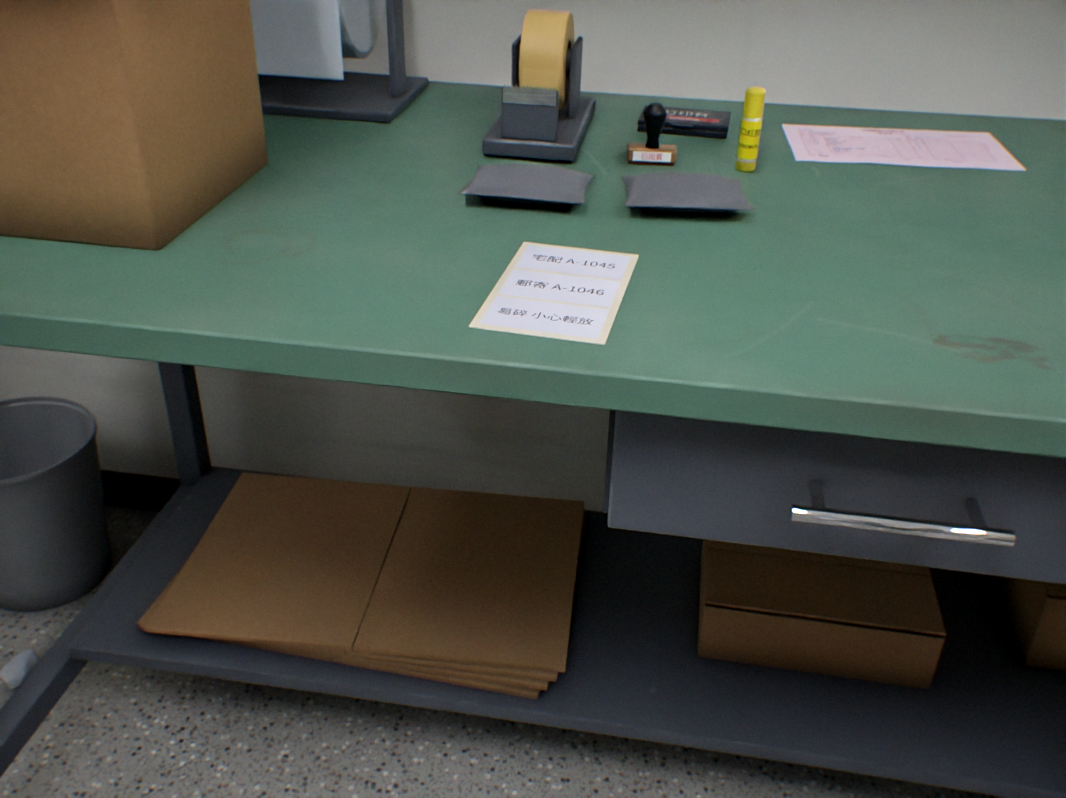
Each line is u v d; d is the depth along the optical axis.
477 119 1.223
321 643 1.339
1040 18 1.276
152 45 0.817
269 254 0.860
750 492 0.776
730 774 1.447
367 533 1.536
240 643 1.368
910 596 1.347
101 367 1.786
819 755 1.246
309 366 0.736
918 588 1.361
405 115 1.229
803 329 0.764
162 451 1.860
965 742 1.269
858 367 0.715
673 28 1.350
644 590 1.489
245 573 1.453
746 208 0.938
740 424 0.748
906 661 1.323
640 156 1.084
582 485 1.747
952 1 1.282
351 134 1.157
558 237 0.909
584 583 1.499
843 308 0.797
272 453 1.822
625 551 1.564
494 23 1.384
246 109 0.996
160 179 0.849
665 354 0.725
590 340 0.739
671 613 1.449
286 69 1.183
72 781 1.414
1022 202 1.013
